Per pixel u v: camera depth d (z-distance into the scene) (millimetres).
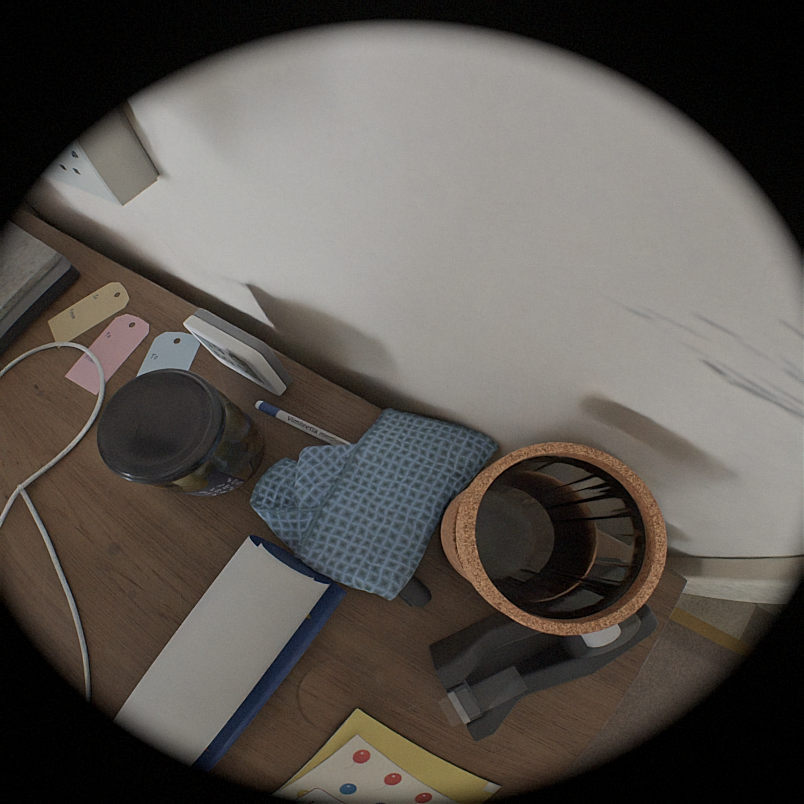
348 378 378
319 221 174
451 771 228
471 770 230
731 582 228
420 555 265
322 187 151
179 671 211
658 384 146
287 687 254
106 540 292
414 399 325
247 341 272
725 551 241
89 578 280
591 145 84
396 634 268
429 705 249
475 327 183
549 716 244
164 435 224
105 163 176
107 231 385
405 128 107
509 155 98
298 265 225
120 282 389
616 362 149
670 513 241
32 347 362
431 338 216
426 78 89
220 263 291
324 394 337
